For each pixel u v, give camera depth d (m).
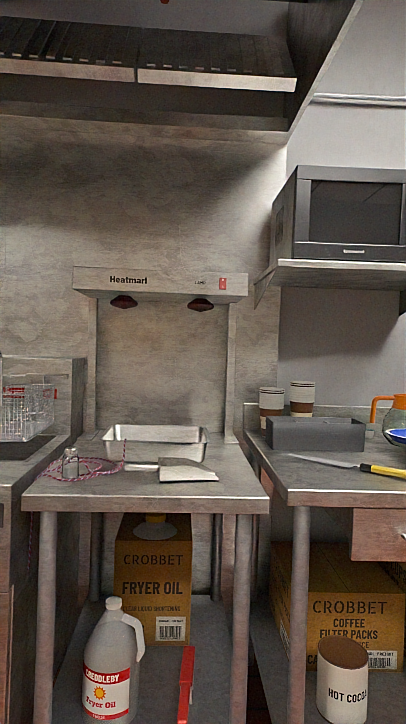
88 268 1.422
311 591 1.419
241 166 1.790
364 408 1.829
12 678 1.102
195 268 1.797
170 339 1.803
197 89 1.787
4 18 1.597
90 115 1.662
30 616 1.220
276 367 1.828
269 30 1.791
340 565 1.594
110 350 1.794
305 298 1.839
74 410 1.644
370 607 1.425
